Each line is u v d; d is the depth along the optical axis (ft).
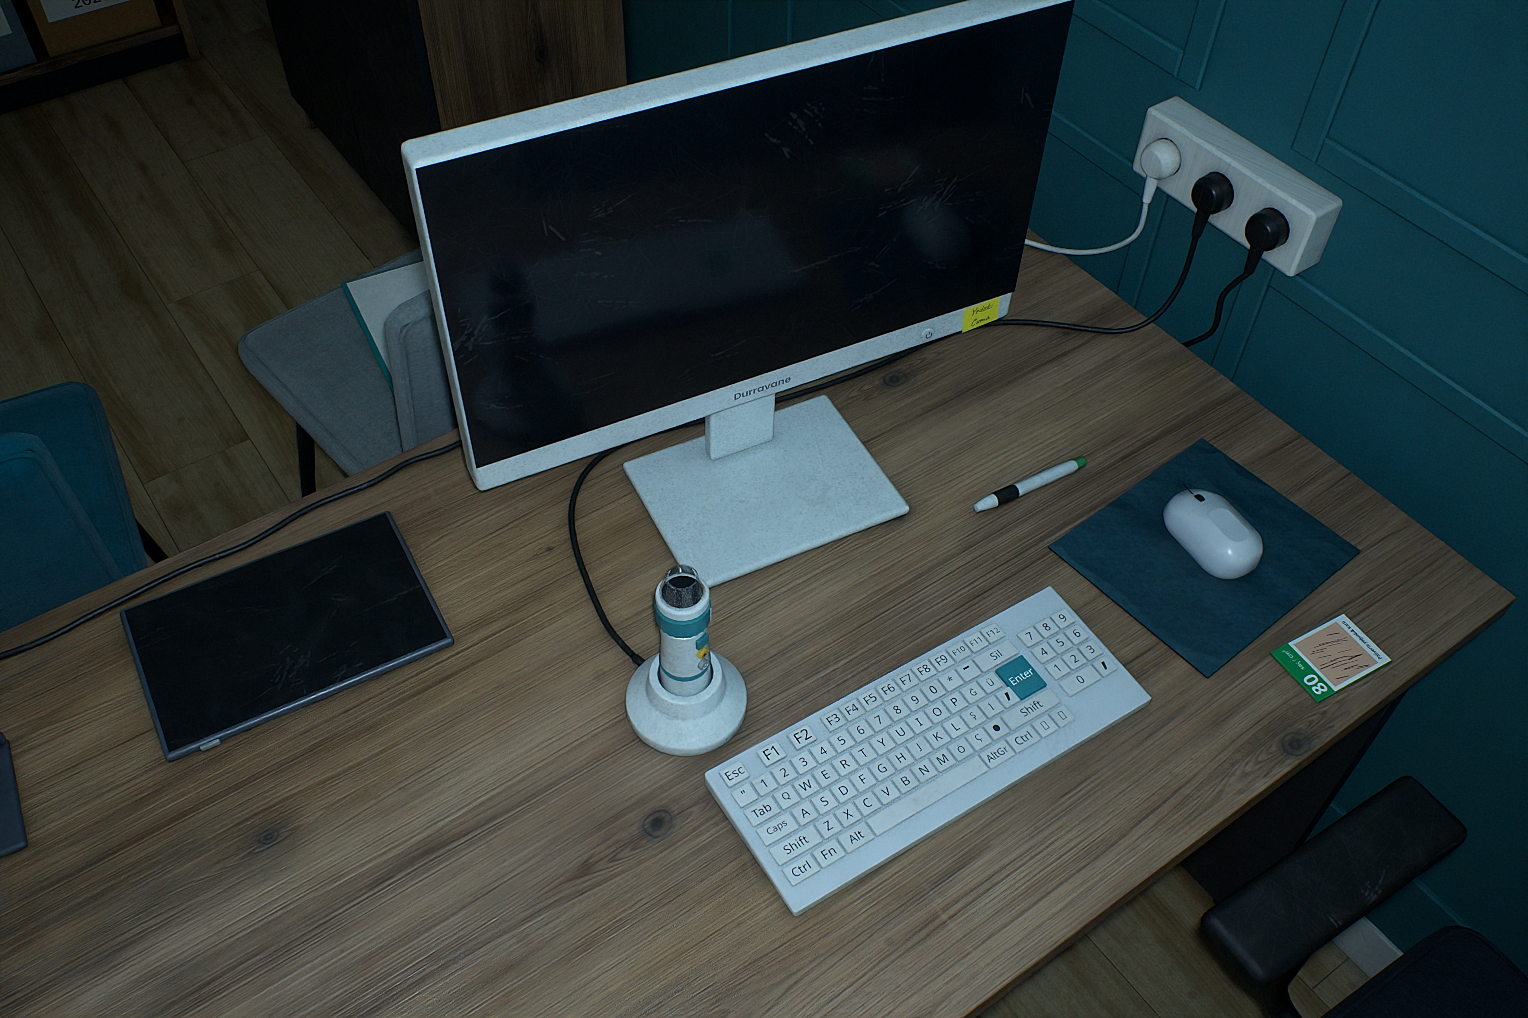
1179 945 5.948
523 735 3.773
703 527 4.231
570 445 3.874
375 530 4.205
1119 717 3.803
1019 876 3.524
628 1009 3.280
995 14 3.494
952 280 4.122
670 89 3.235
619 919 3.428
